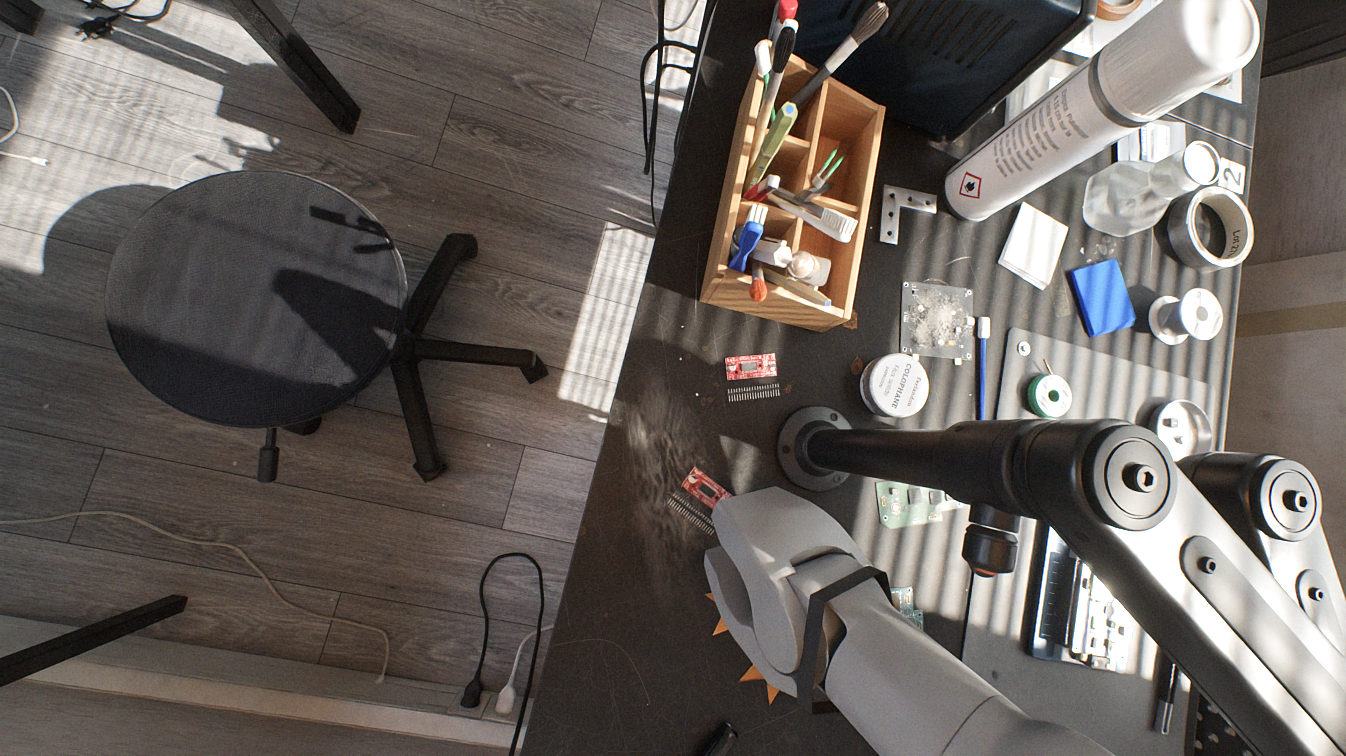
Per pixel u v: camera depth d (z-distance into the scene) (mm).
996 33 378
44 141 999
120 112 1027
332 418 1047
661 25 553
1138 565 174
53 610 935
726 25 476
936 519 469
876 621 269
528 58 1189
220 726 840
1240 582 178
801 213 369
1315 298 881
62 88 1012
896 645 255
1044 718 470
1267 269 947
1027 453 194
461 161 1140
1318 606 224
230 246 598
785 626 283
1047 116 377
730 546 333
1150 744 487
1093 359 515
